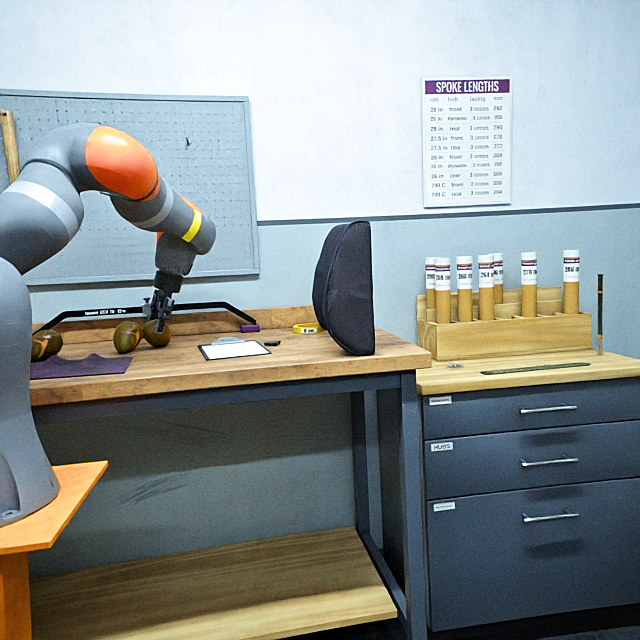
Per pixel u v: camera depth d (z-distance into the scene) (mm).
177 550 2029
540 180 2149
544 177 2151
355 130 2000
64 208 1150
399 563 1985
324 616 1617
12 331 1001
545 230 2174
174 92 1877
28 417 1076
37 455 1078
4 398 1019
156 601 1730
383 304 2082
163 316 1643
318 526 2120
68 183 1191
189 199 1902
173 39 1862
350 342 1446
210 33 1880
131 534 1993
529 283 1990
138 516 1991
